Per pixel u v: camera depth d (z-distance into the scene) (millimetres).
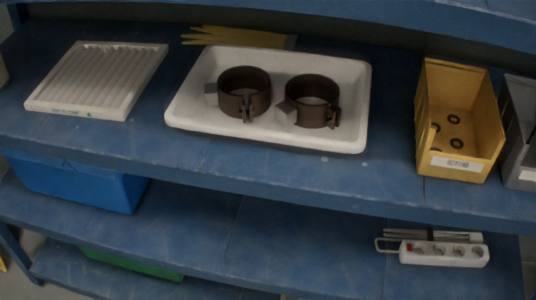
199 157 874
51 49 1183
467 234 1210
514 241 1183
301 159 871
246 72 990
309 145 841
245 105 979
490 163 777
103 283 1532
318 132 919
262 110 951
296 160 869
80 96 1011
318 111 893
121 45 1141
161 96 1011
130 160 875
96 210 1269
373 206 816
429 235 1193
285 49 1142
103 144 899
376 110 978
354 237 1214
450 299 1064
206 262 1156
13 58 1161
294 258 1168
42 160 1084
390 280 1114
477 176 809
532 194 801
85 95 1001
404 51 1157
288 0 565
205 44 1162
